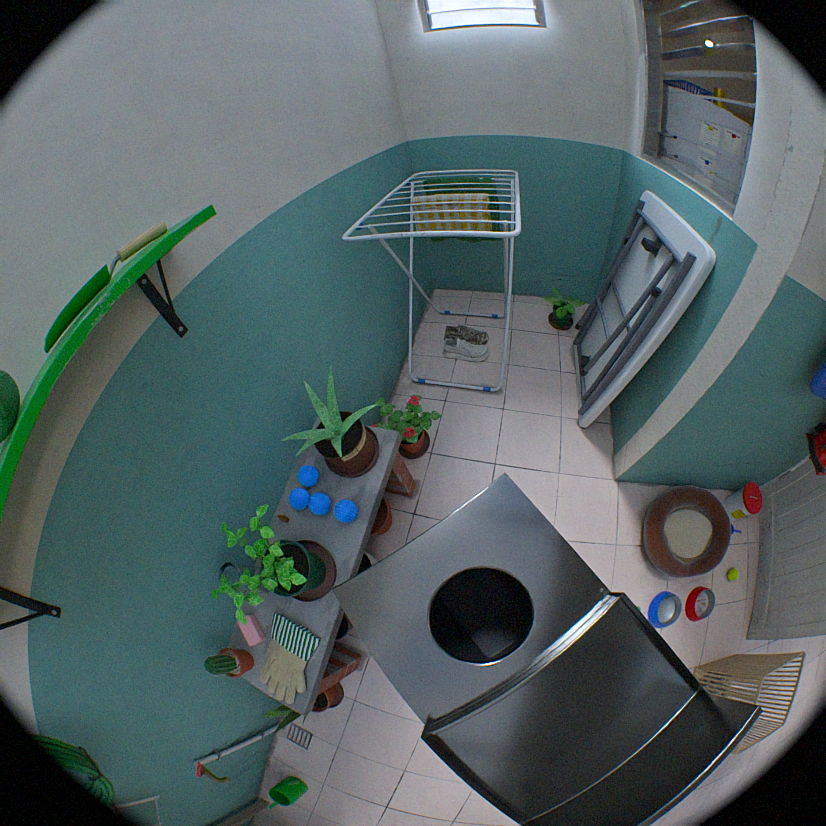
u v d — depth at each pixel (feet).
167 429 1.424
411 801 1.209
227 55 0.739
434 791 1.330
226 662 1.369
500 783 0.480
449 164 4.179
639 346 2.702
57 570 0.528
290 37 1.036
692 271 1.704
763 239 0.786
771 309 0.895
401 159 3.890
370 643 1.123
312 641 1.726
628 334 2.822
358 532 2.315
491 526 1.397
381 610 1.225
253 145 1.456
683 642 1.883
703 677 1.249
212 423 1.794
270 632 1.829
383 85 2.687
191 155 1.044
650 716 0.499
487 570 2.805
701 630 1.855
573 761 0.475
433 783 1.439
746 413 1.663
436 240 4.492
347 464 2.451
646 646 0.776
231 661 1.438
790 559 1.255
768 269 0.820
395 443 2.781
